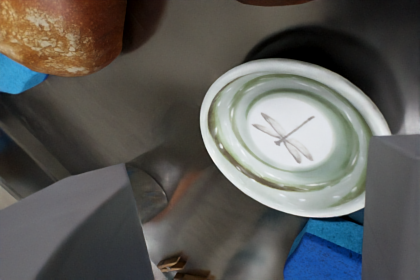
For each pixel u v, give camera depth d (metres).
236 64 0.157
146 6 0.166
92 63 0.173
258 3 0.096
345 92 0.112
